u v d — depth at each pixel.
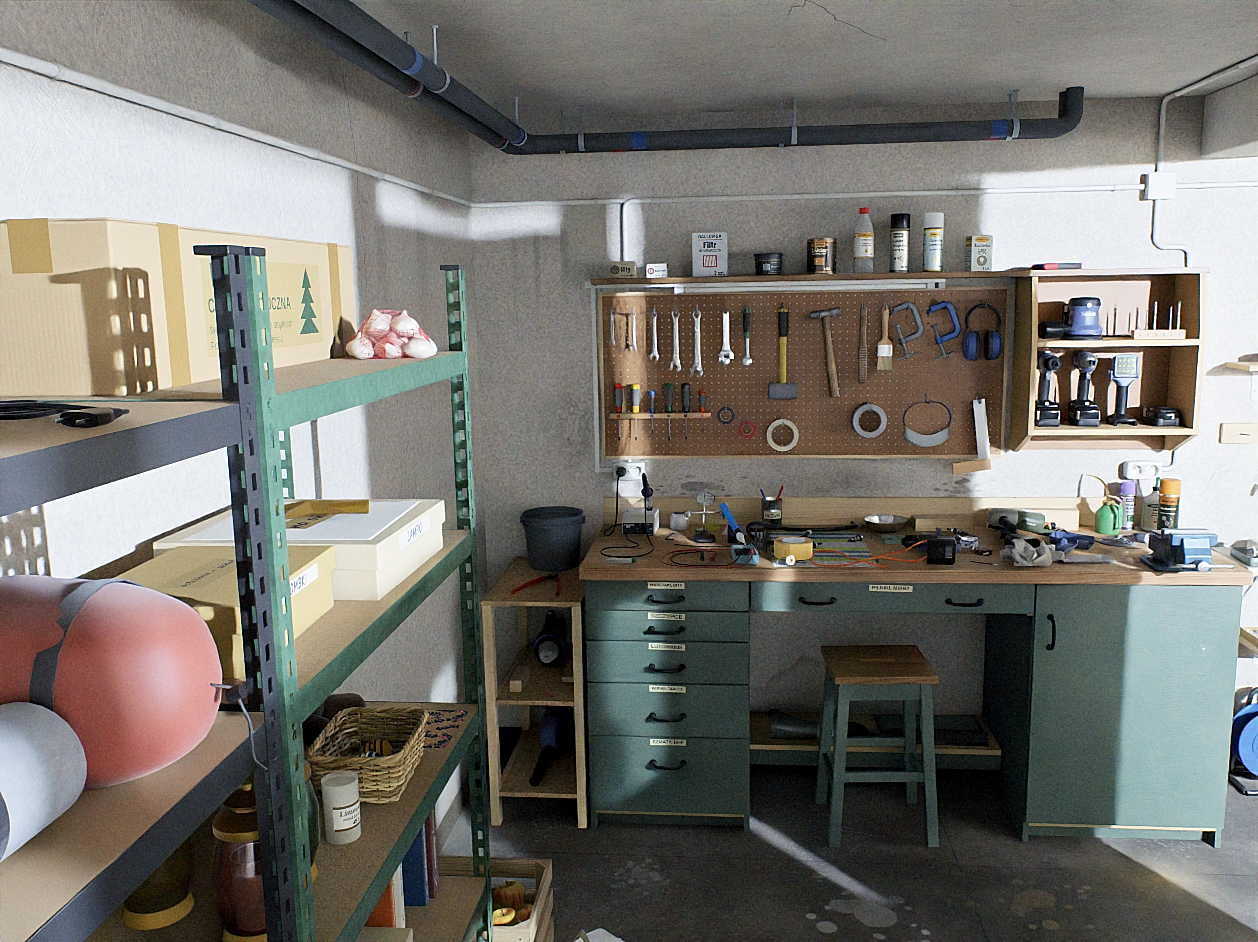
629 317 3.785
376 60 2.188
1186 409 3.514
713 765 3.407
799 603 3.291
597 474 3.918
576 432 3.899
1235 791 3.679
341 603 1.606
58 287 1.199
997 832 3.434
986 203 3.630
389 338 1.828
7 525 1.376
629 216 3.751
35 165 1.432
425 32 2.476
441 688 3.396
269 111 2.151
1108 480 3.747
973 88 3.312
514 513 3.973
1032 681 3.263
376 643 1.520
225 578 1.408
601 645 3.375
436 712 2.102
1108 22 2.500
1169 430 3.471
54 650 0.959
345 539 1.634
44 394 1.222
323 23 1.903
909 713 3.563
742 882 3.172
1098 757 3.283
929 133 3.376
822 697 3.979
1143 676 3.228
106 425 0.934
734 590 3.304
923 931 2.915
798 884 3.156
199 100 1.871
